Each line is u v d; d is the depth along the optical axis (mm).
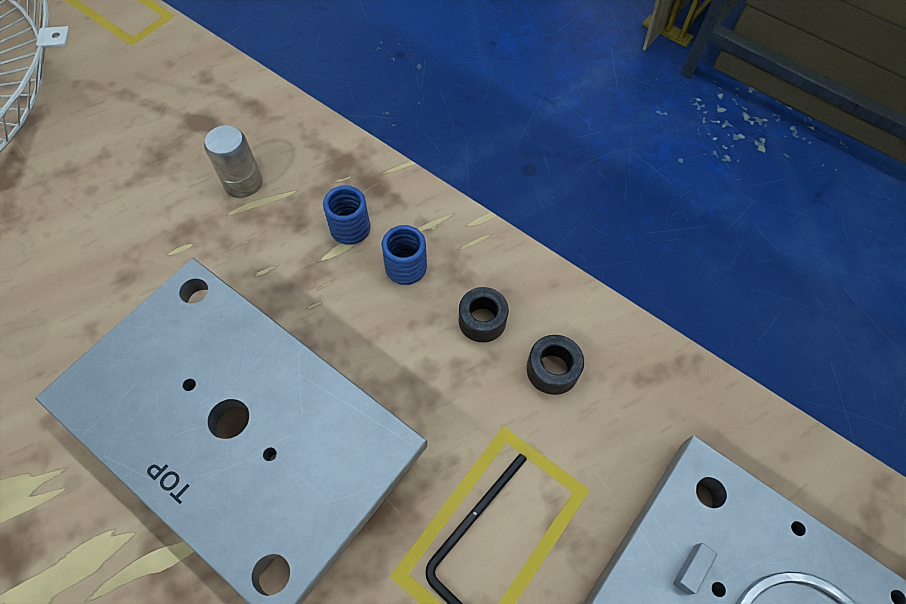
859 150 1557
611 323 451
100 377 384
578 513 393
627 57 1684
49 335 439
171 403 377
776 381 1285
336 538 345
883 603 353
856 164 1537
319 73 1638
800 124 1591
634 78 1650
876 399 1272
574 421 419
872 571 361
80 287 456
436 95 1612
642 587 355
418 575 376
